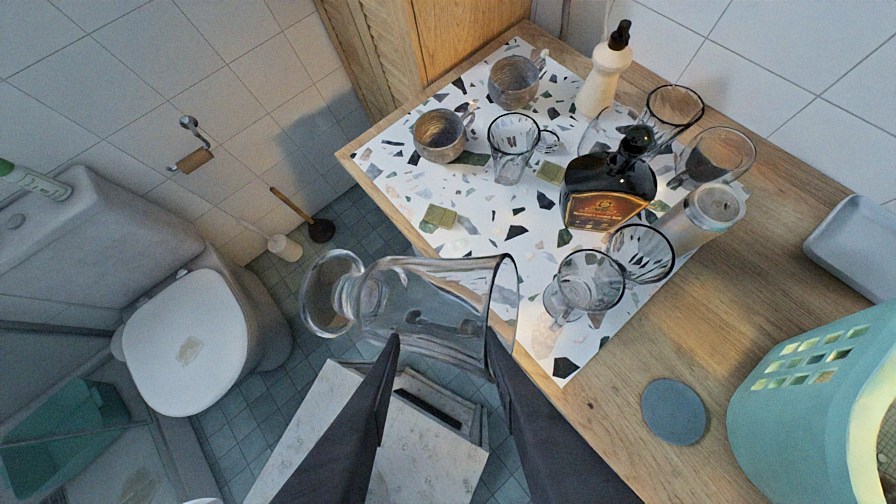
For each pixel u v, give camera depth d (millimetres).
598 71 561
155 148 994
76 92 797
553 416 113
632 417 459
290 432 648
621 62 535
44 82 751
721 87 608
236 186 1269
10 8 652
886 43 425
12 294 854
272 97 1120
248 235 1485
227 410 1363
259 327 1142
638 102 660
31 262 830
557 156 626
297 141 1309
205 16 857
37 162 839
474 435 690
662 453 441
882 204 536
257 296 1370
